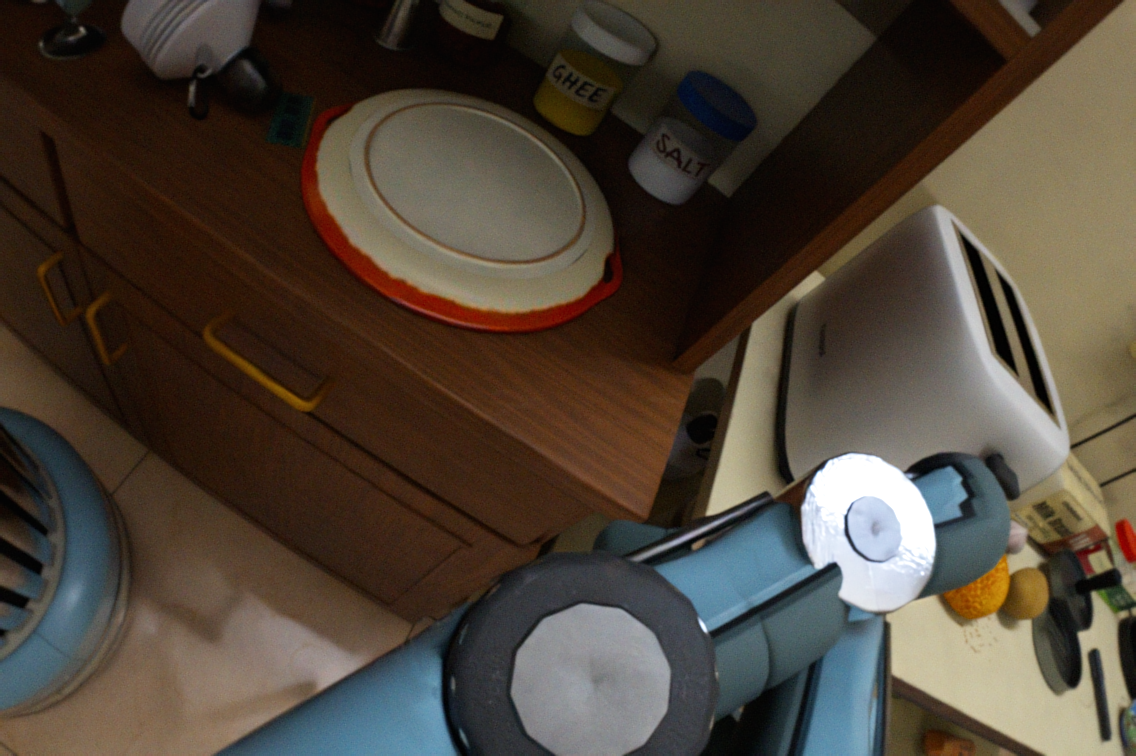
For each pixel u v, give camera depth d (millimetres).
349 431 463
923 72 307
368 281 346
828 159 386
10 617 469
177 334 466
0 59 277
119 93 319
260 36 412
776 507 59
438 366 347
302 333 381
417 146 402
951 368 330
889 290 423
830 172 366
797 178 430
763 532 57
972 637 483
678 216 559
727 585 53
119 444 885
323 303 329
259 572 919
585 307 424
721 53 517
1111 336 560
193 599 839
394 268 345
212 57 322
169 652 777
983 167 506
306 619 921
